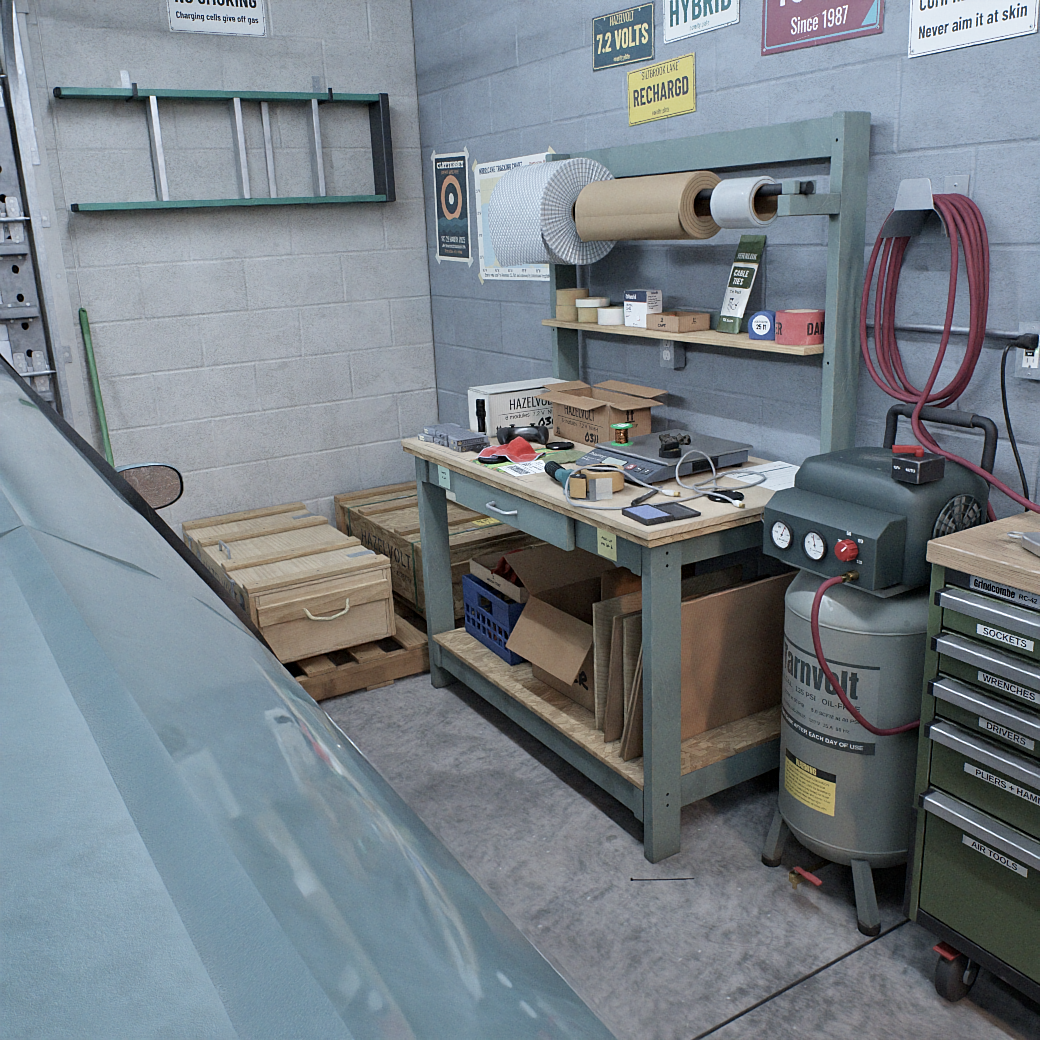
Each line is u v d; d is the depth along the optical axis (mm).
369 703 3341
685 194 2454
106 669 151
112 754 131
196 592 253
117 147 3639
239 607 397
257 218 3949
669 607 2283
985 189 2096
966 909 1866
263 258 3997
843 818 2146
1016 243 2060
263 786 133
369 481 4444
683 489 2490
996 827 1761
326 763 161
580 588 3054
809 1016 1958
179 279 3849
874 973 2061
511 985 114
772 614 2564
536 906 2312
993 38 2018
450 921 122
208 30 3706
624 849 2507
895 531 1931
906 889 1983
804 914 2245
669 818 2435
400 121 4162
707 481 2526
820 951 2130
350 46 3990
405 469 4522
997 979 2028
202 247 3867
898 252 2250
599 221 2738
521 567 3031
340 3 3933
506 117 3624
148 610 199
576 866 2450
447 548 3324
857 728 2078
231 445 4093
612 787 2558
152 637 180
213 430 4043
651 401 2919
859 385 2473
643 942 2181
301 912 102
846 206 2283
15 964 94
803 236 2541
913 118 2211
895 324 2313
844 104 2361
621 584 2679
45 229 3560
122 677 148
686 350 3007
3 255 3455
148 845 113
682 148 2788
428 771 2908
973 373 2198
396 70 4106
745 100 2625
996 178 2070
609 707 2581
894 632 2004
